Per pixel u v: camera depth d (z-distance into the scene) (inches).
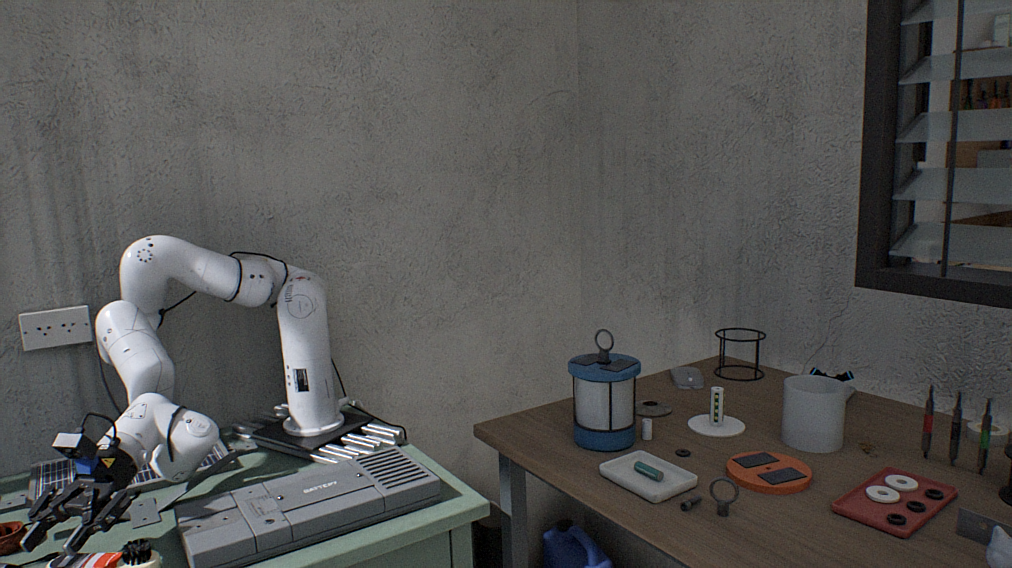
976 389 46.00
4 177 48.74
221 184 57.38
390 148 65.44
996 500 34.90
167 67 53.81
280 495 42.82
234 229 58.49
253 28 57.02
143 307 50.50
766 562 30.81
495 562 72.01
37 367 51.57
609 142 73.79
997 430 42.33
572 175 78.15
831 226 53.65
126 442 40.33
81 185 51.62
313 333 53.17
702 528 33.95
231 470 51.25
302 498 42.70
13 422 51.11
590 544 73.65
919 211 125.25
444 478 49.07
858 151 50.95
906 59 48.98
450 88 68.08
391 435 54.28
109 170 52.56
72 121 50.68
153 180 54.42
